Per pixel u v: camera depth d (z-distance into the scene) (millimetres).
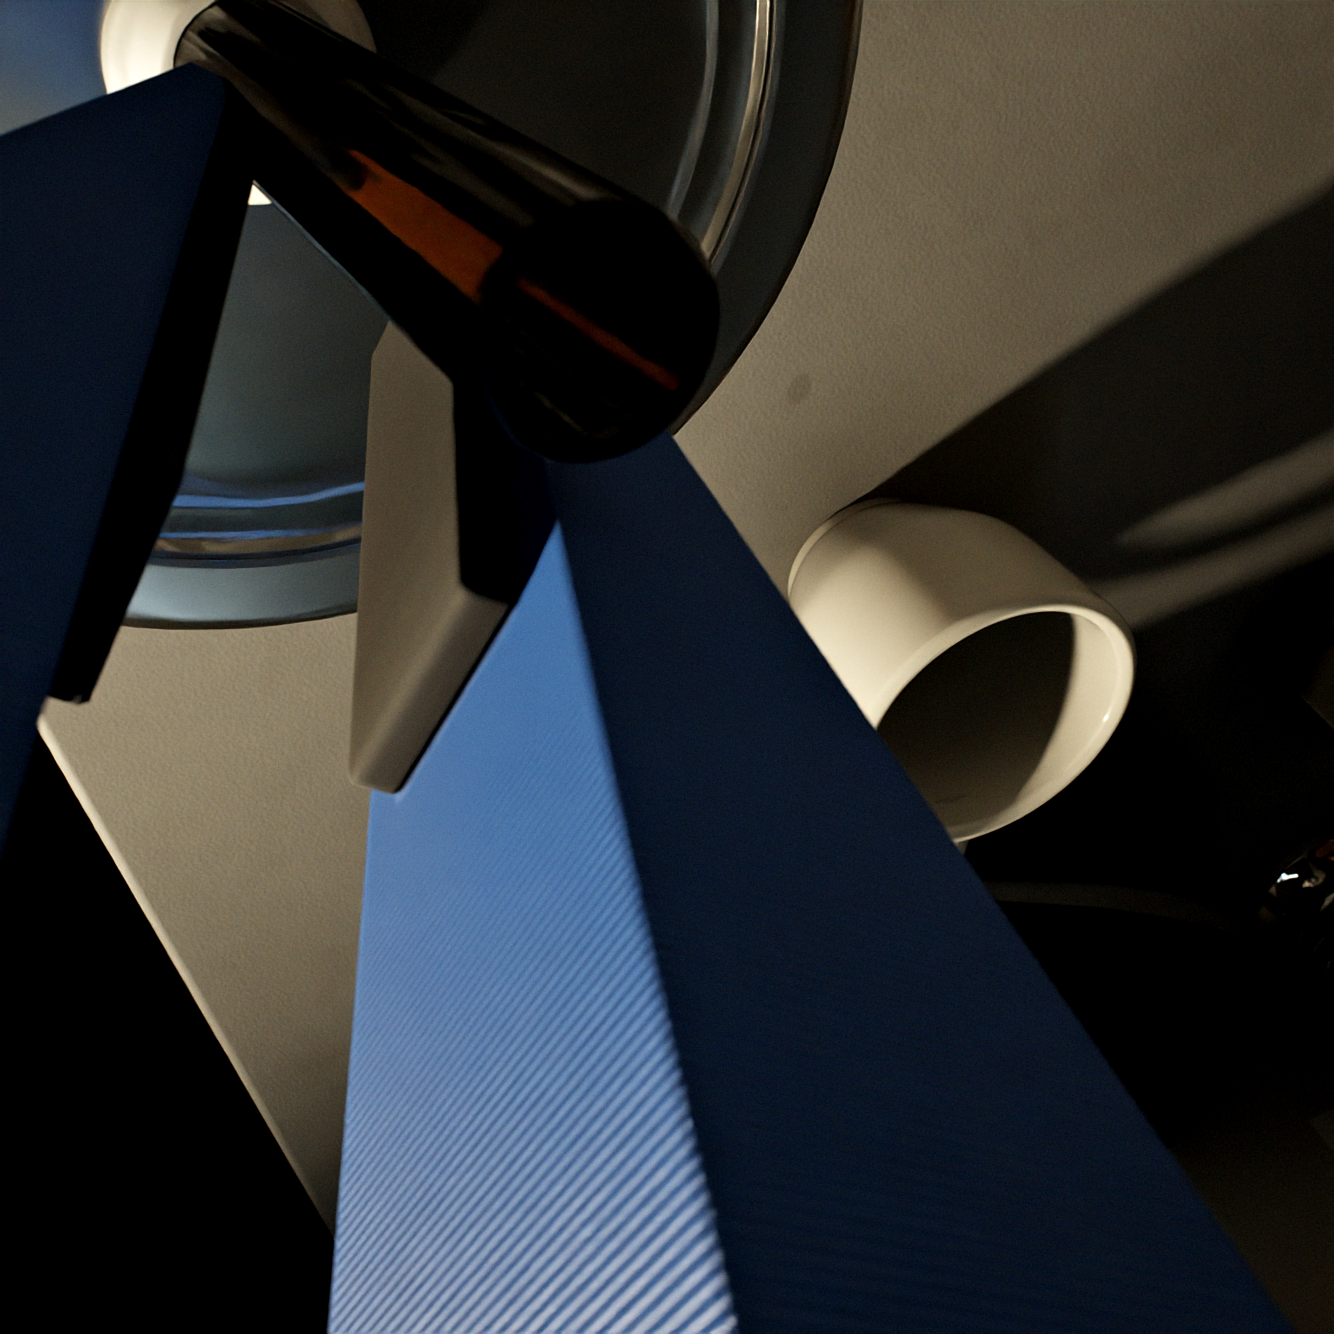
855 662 258
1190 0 252
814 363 270
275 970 319
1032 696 295
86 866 1456
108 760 268
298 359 86
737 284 92
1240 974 383
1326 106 277
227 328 83
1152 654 364
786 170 88
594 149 85
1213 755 403
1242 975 384
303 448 90
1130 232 279
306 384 87
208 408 86
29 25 71
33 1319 1890
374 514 60
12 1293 1840
